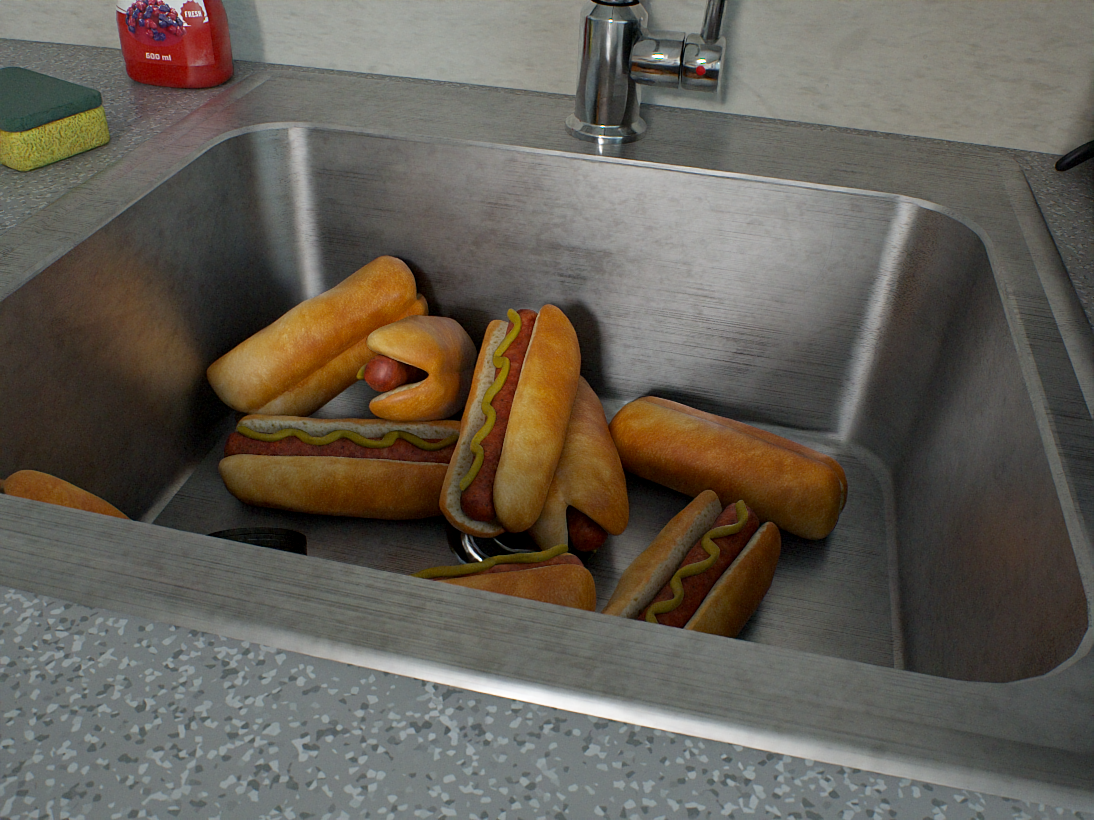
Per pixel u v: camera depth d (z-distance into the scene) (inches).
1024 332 18.45
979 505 18.33
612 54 24.22
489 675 11.46
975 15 25.29
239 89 27.54
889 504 24.82
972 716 11.28
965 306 22.28
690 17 26.91
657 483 24.40
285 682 11.43
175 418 24.27
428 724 11.05
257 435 23.16
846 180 24.05
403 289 25.69
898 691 11.54
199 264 24.59
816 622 21.59
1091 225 22.83
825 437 26.92
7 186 22.21
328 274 27.85
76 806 10.02
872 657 20.84
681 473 23.57
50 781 10.23
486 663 11.58
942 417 22.20
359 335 25.49
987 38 25.53
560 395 22.43
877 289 24.64
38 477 16.00
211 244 25.03
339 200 26.66
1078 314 18.98
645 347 26.87
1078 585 13.41
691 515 21.59
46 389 19.64
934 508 21.24
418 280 27.35
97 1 30.37
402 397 22.05
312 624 11.95
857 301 24.94
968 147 26.62
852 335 25.42
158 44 27.10
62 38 31.34
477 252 26.55
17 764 10.37
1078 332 18.41
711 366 26.72
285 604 12.22
